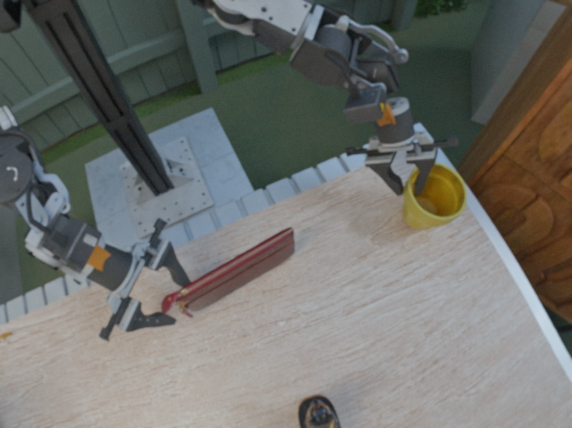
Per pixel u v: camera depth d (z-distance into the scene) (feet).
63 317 1.679
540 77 2.035
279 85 5.612
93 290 1.756
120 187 3.042
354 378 1.587
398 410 1.510
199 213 2.934
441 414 1.489
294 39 1.319
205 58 4.904
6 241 4.102
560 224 2.532
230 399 1.539
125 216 2.917
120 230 2.859
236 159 3.167
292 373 1.600
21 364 1.542
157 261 1.368
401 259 1.853
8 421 1.411
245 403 1.533
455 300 1.749
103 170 3.123
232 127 5.232
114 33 4.046
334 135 5.172
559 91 1.746
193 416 1.494
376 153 1.686
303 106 5.414
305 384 1.577
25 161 1.075
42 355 1.575
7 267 3.899
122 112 2.037
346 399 1.542
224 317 1.718
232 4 1.164
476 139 3.896
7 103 3.889
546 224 2.598
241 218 1.956
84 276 1.163
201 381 1.574
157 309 1.726
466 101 5.550
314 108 5.397
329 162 2.117
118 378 1.556
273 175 4.870
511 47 4.018
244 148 5.064
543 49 2.328
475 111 5.204
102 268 1.183
